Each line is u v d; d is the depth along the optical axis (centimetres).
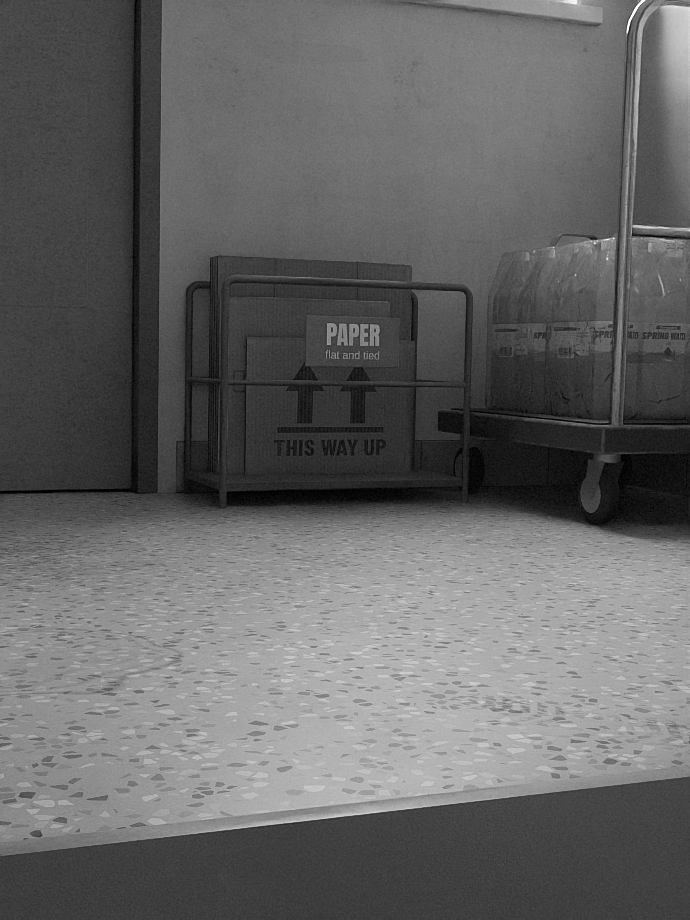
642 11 206.3
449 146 270.1
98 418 251.5
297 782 83.5
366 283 236.7
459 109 270.3
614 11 281.5
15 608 137.8
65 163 245.3
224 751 89.7
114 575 159.4
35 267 244.8
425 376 272.1
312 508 233.2
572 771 86.8
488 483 278.3
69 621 131.8
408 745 91.9
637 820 21.8
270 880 19.5
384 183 265.6
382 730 95.4
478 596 150.0
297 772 85.5
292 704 102.1
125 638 124.4
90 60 245.8
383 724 97.0
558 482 284.4
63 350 248.1
